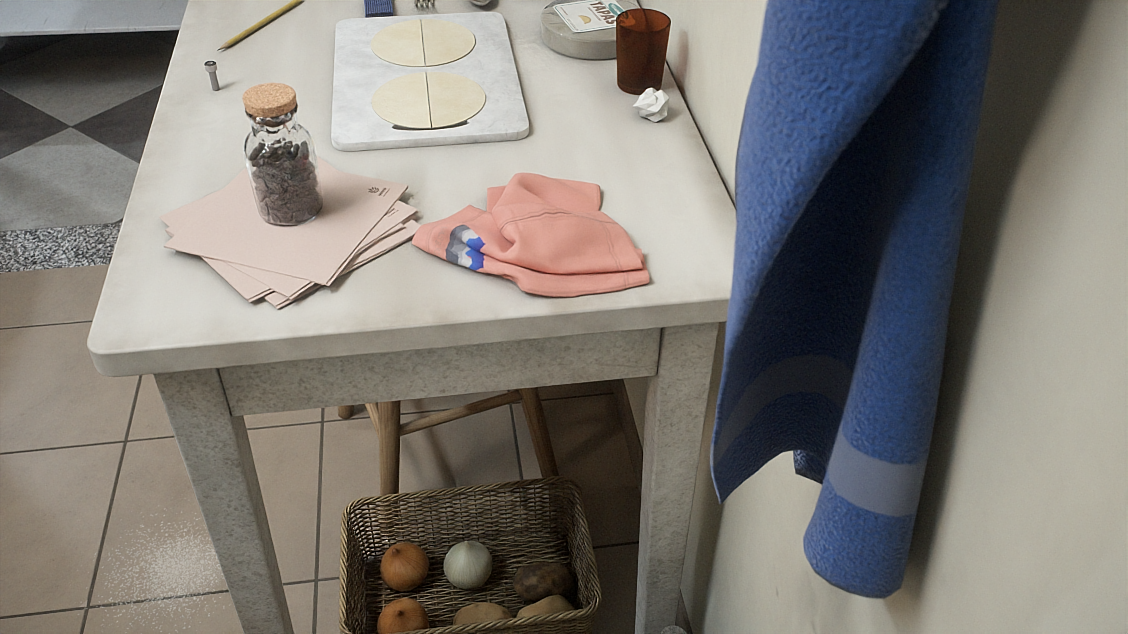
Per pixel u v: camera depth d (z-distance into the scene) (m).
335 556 1.603
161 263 0.930
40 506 1.665
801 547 0.938
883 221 0.601
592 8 1.284
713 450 0.717
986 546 0.607
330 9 1.336
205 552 1.604
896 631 0.745
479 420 1.827
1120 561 0.484
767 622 1.065
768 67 0.500
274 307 0.887
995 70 0.553
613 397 1.876
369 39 1.250
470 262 0.923
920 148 0.517
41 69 2.771
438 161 1.067
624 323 0.909
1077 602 0.521
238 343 0.856
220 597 1.543
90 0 2.556
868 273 0.648
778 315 0.704
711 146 1.116
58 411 1.824
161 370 0.862
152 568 1.580
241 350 0.862
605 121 1.134
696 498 1.333
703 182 1.046
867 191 0.616
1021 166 0.536
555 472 1.711
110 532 1.629
